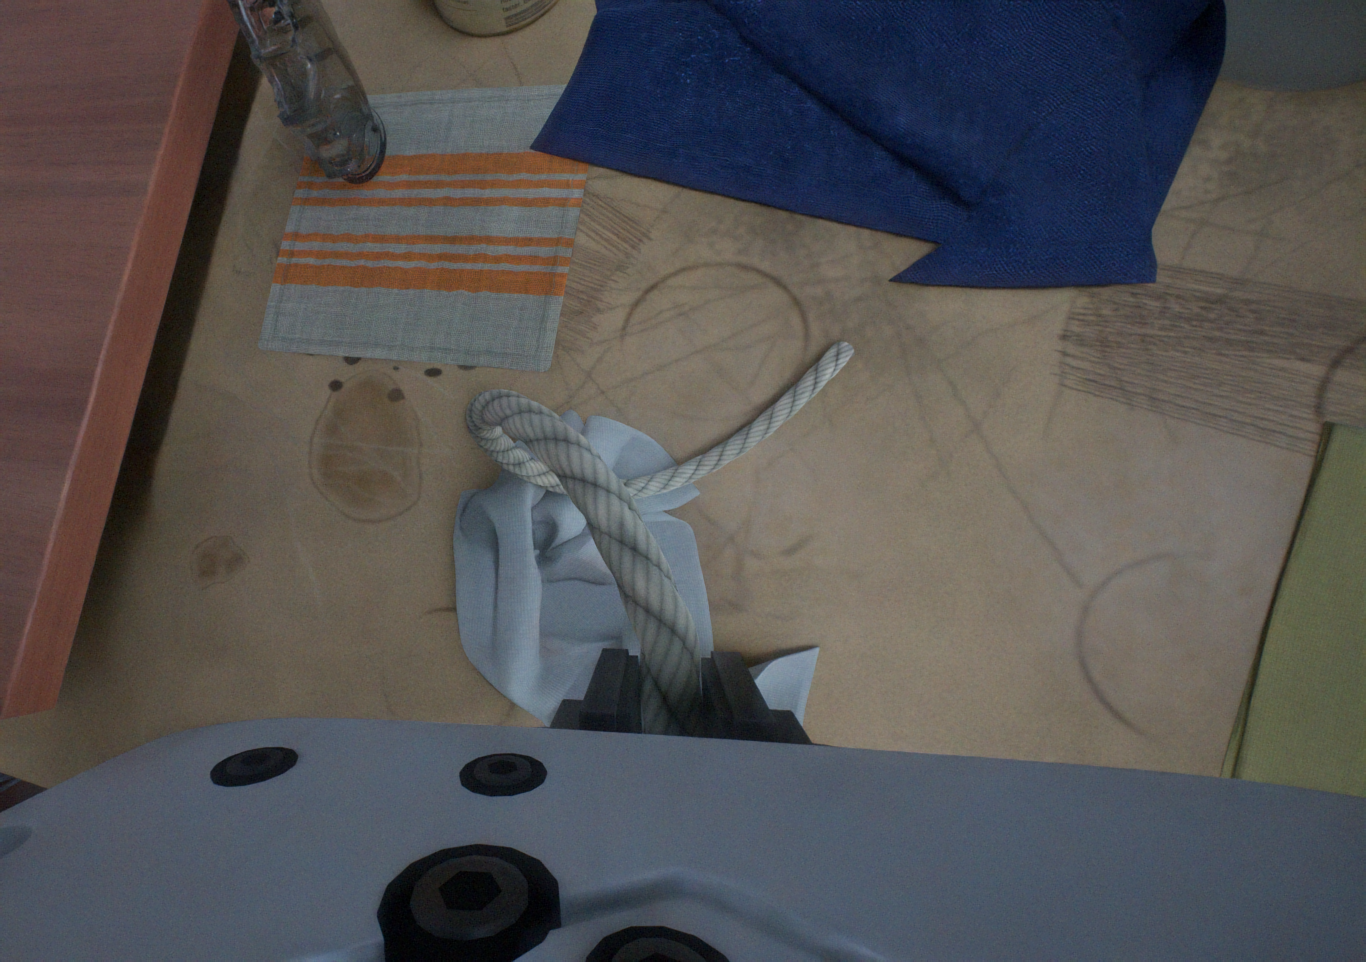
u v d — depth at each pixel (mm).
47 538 306
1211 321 268
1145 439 267
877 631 280
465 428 348
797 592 291
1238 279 269
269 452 378
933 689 271
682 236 335
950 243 296
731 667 100
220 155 430
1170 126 282
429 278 368
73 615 324
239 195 419
